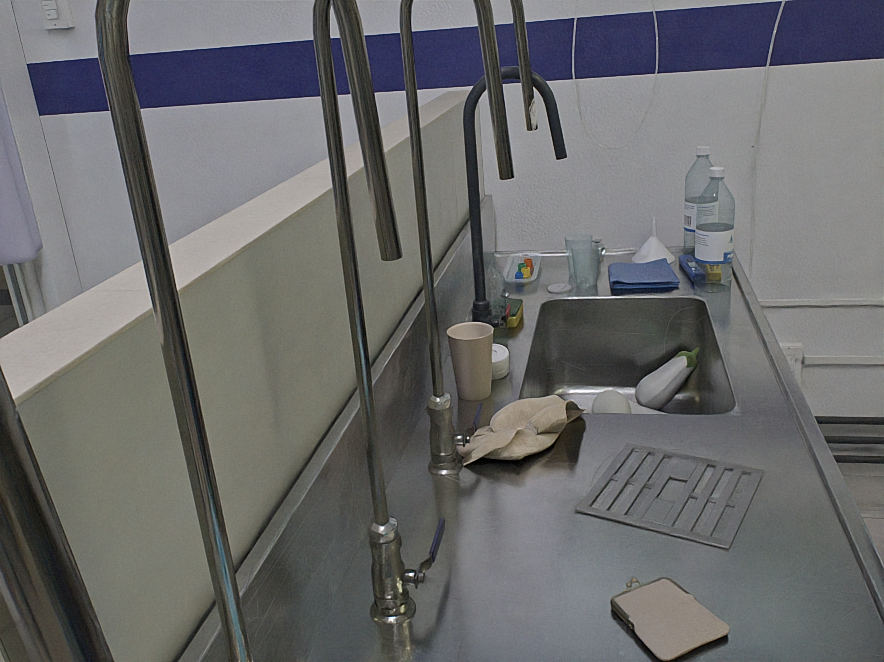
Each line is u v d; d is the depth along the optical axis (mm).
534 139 2174
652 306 1849
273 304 859
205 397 716
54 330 596
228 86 2281
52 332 592
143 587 621
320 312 996
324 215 1012
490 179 2236
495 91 758
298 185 1060
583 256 2156
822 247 2133
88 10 2279
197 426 487
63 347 560
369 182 538
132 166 431
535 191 2224
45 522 130
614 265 1999
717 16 1986
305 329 948
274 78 2248
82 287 2609
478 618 907
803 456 1167
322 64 717
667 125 2098
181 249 792
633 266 2003
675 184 2147
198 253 772
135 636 610
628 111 2104
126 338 601
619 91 2091
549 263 2125
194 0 2213
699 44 2016
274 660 787
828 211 2098
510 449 1203
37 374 518
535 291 1936
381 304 1256
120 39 412
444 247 1721
